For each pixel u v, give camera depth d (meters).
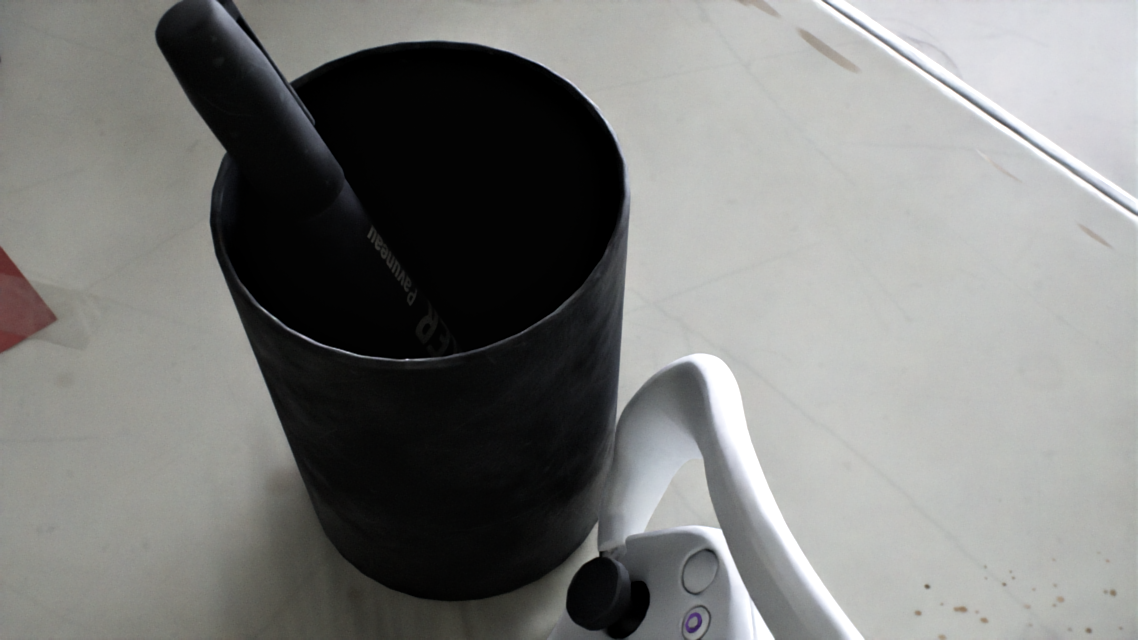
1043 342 0.425
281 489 0.411
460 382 0.314
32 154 0.473
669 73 0.480
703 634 0.341
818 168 0.459
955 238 0.444
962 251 0.442
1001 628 0.384
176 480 0.414
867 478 0.406
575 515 0.383
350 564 0.399
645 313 0.435
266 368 0.338
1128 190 0.577
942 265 0.439
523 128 0.363
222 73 0.309
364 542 0.378
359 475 0.348
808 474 0.408
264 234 0.358
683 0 0.495
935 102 0.470
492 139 0.370
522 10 0.495
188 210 0.460
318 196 0.331
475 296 0.414
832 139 0.464
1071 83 0.604
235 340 0.436
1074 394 0.417
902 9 0.626
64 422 0.424
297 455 0.369
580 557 0.398
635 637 0.353
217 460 0.416
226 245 0.329
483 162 0.376
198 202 0.461
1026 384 0.419
